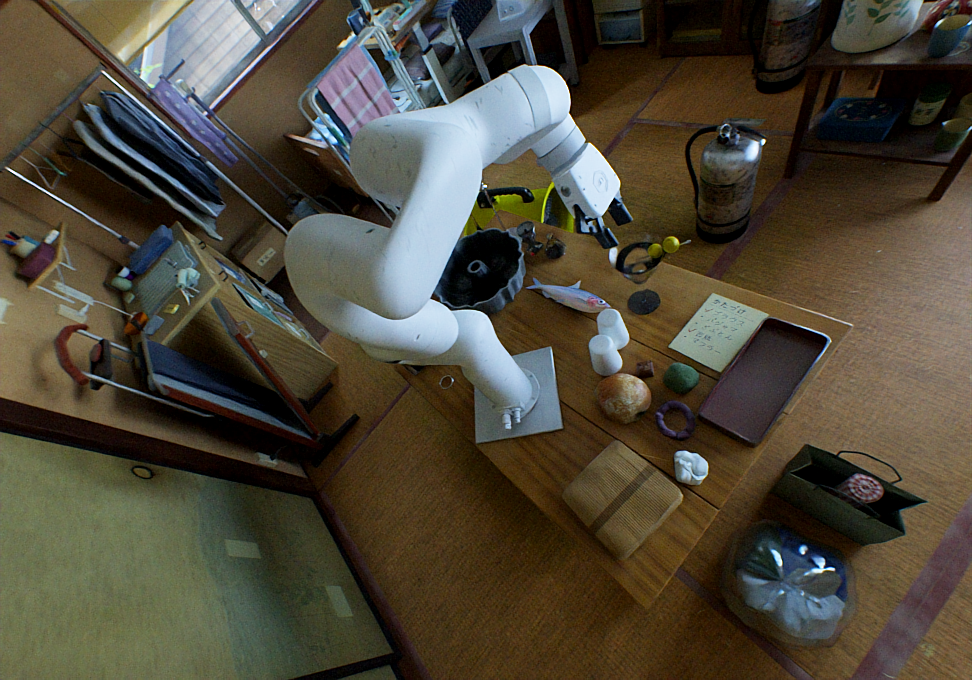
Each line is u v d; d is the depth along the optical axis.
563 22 2.228
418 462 1.750
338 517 1.807
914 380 1.121
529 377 0.876
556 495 0.748
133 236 2.698
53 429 1.121
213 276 1.776
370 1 2.946
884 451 1.081
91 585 0.870
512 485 1.508
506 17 2.151
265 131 2.902
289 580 1.317
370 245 0.344
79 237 2.529
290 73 2.837
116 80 2.320
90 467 1.131
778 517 1.117
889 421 1.105
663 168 1.894
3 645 0.687
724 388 0.699
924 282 1.217
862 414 1.138
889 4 1.061
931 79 1.319
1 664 0.666
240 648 0.992
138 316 1.820
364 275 0.342
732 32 1.922
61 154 2.169
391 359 0.598
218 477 1.510
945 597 0.917
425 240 0.350
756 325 0.723
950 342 1.124
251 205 3.066
